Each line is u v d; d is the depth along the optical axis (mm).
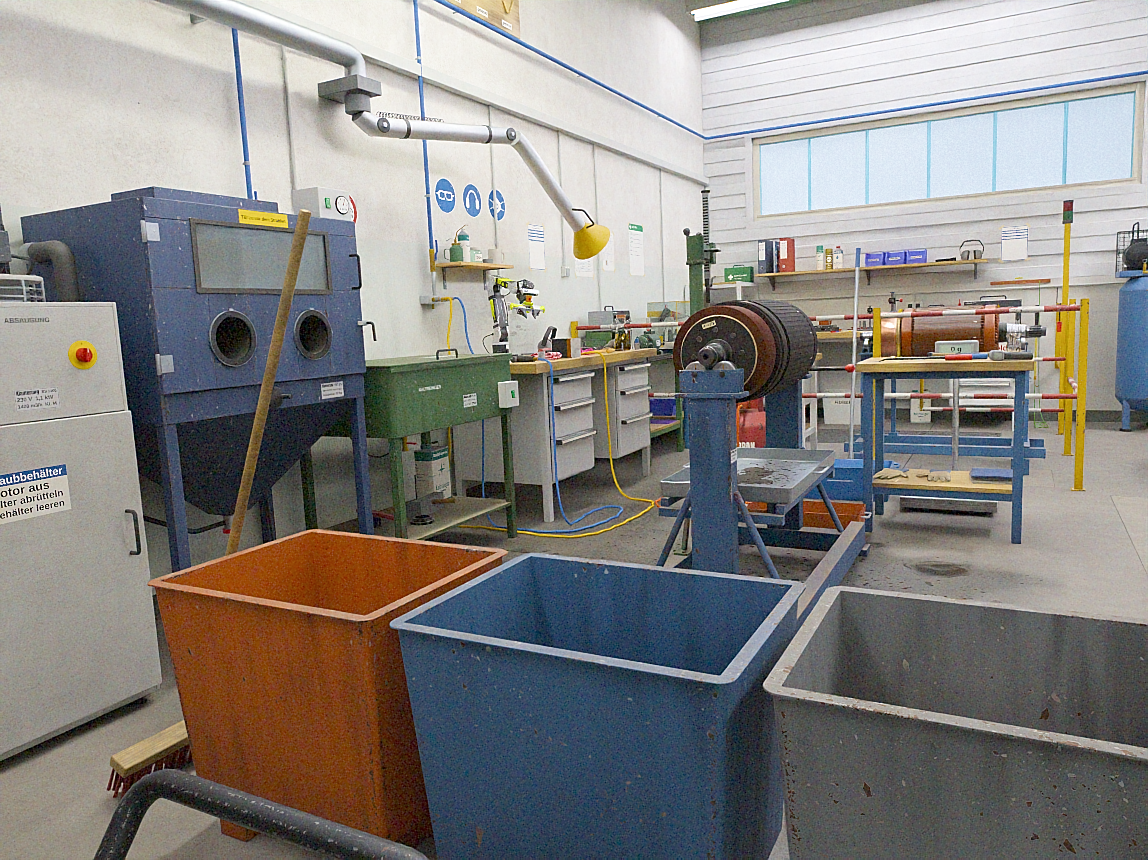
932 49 7244
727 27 8044
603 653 1691
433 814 1437
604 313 5919
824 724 1063
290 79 3628
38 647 2110
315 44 3482
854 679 1456
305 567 2039
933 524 3987
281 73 3583
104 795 1931
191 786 637
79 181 2826
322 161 3804
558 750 1277
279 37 3333
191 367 2494
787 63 7845
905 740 1017
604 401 5073
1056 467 5208
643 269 7071
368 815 1518
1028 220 7093
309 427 3029
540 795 1313
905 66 7361
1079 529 3787
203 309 2526
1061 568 3250
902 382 7660
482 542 4028
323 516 3859
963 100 7132
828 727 1061
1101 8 6657
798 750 1087
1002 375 3550
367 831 1529
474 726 1350
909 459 5725
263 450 2891
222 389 2612
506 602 1672
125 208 2383
